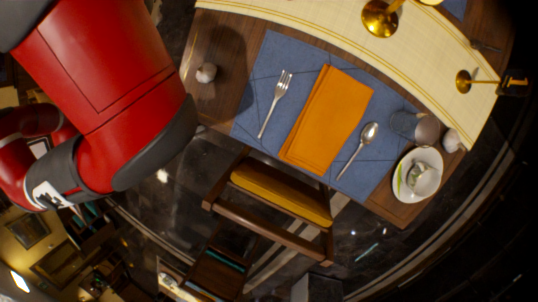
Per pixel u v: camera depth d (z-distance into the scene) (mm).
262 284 1997
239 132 445
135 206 2302
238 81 389
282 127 398
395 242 1071
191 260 2361
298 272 1651
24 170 173
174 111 96
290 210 450
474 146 501
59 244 2393
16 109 176
